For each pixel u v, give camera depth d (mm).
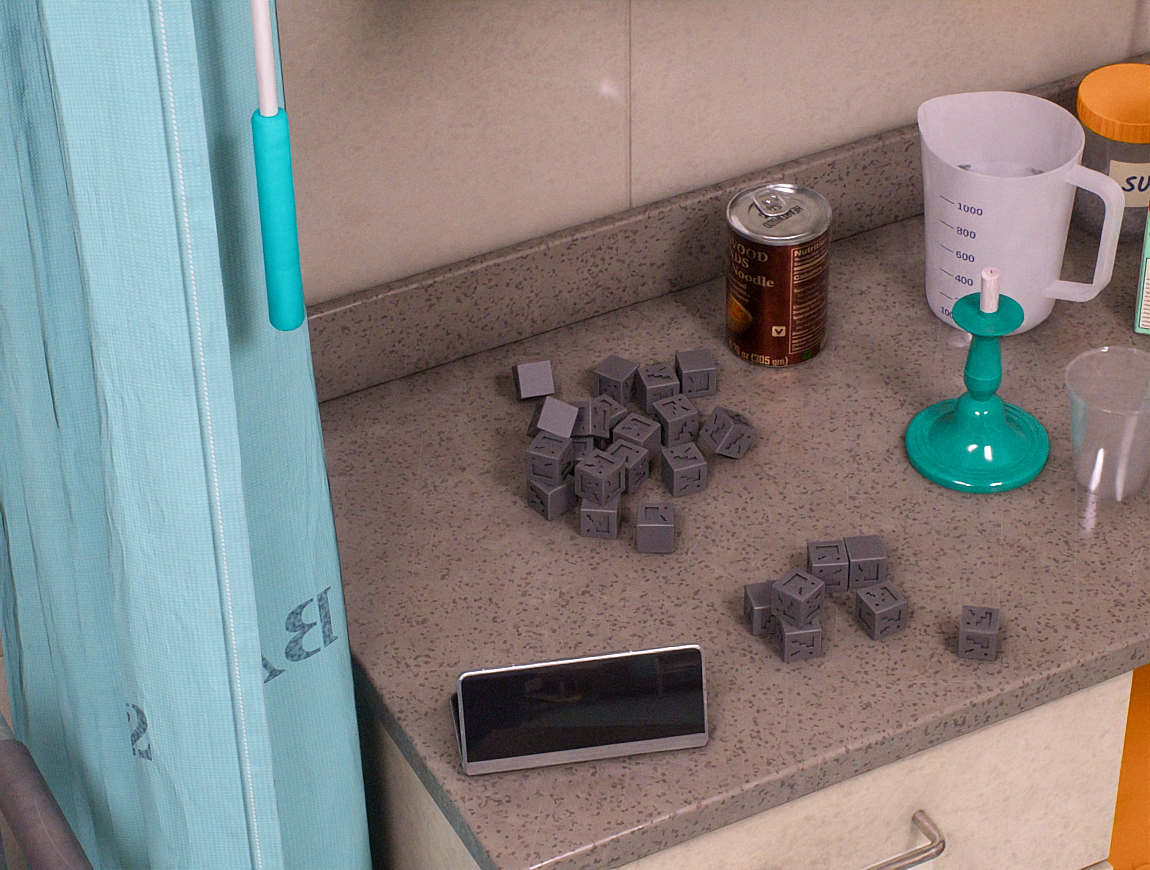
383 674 2102
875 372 2349
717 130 2378
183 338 1735
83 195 1691
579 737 2023
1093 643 2116
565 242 2349
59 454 1865
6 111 1761
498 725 2010
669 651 2009
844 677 2094
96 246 1711
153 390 1760
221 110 1736
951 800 2147
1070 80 2507
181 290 1717
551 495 2208
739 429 2253
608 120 2323
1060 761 2179
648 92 2326
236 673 1878
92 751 2038
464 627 2137
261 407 1873
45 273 1789
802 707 2072
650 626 2135
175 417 1767
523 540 2206
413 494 2246
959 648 2102
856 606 2129
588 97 2302
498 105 2268
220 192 1766
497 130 2280
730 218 2312
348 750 2064
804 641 2099
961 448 2250
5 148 1775
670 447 2282
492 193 2311
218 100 1732
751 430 2260
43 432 1887
